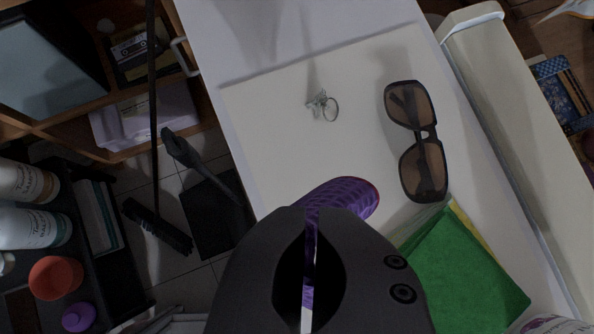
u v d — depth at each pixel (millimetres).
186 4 437
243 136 406
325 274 138
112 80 754
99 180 1091
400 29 448
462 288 373
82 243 835
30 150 1029
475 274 377
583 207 400
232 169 1113
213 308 97
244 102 414
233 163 1202
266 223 142
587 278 384
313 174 403
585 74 1373
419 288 106
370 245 127
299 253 139
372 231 139
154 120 696
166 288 1110
